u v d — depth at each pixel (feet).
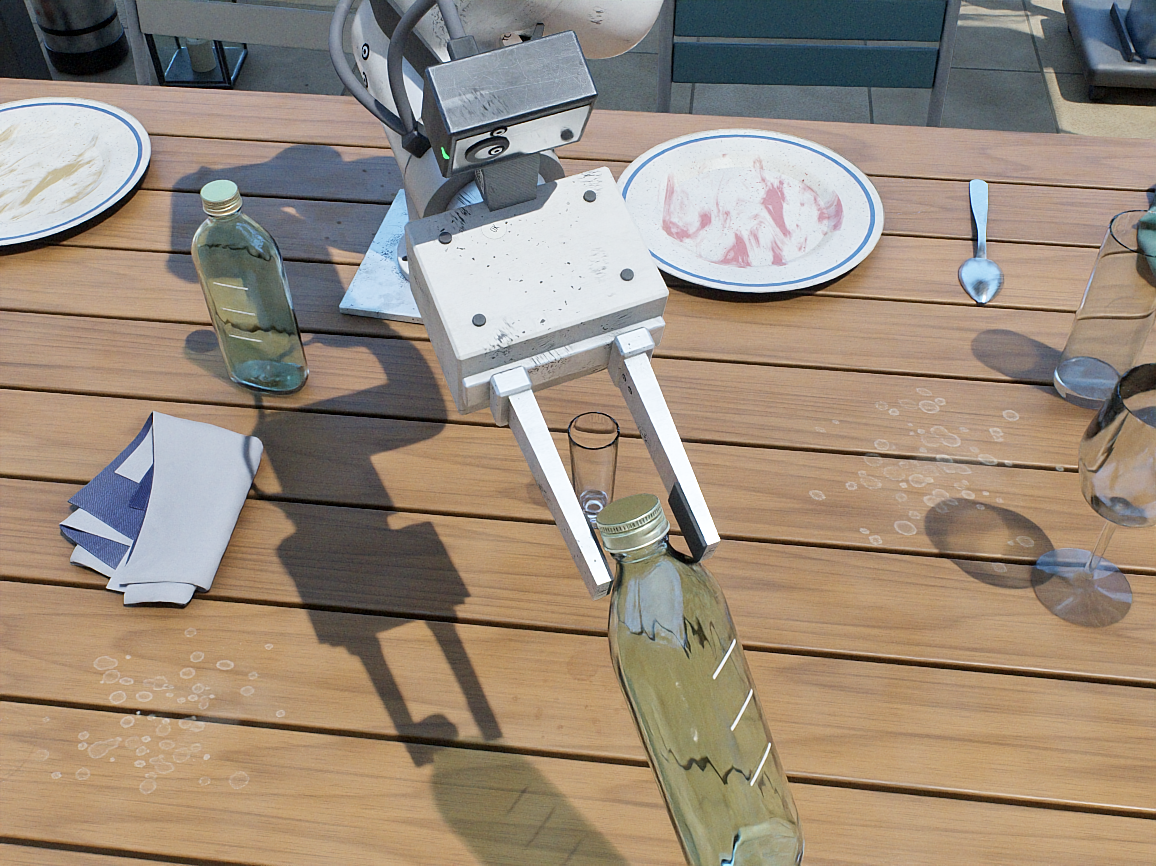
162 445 3.207
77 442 3.380
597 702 2.793
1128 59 8.731
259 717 2.780
